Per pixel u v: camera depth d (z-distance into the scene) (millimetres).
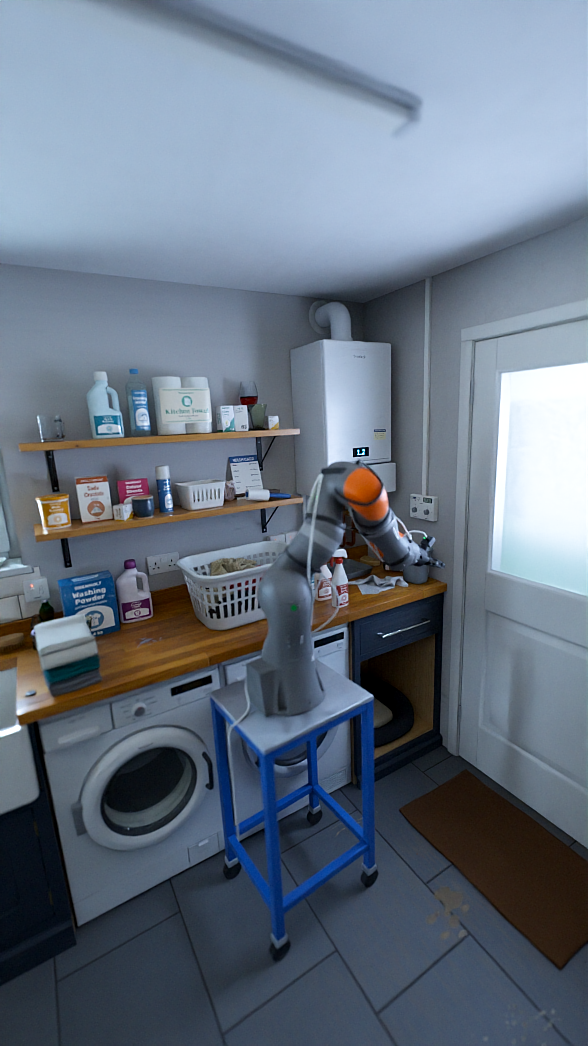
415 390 2209
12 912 1454
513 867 1750
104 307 1817
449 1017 1328
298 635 1416
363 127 968
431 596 2208
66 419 1816
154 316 1916
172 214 1320
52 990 1438
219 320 2057
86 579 1790
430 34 740
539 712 1904
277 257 1702
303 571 1494
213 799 1801
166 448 2035
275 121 935
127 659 1631
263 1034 1310
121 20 642
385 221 1435
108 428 1767
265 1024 1332
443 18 711
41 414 1770
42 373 1749
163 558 2104
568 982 1396
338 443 2139
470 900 1645
